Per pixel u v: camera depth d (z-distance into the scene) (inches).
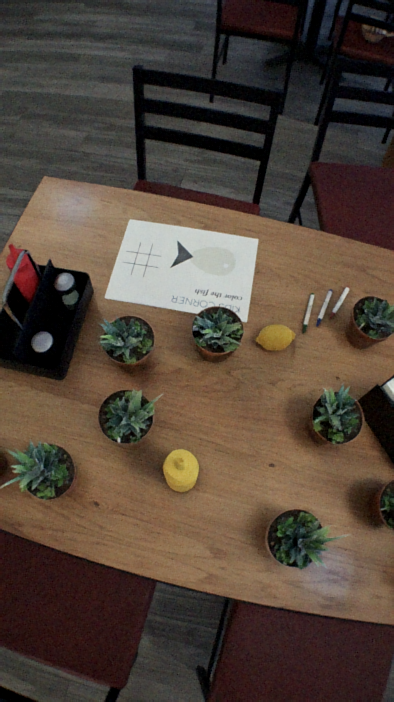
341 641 33.61
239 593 25.80
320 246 36.40
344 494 28.43
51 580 35.20
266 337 31.03
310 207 75.93
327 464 29.24
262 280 34.84
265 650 33.35
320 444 29.79
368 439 29.98
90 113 85.06
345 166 55.53
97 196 37.92
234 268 35.15
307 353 32.47
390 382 26.53
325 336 33.07
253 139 82.65
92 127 83.18
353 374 31.90
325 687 31.91
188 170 78.54
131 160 79.34
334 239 36.77
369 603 25.50
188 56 94.71
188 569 26.35
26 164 78.82
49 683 45.73
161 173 78.08
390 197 53.67
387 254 36.40
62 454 26.11
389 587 25.90
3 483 28.03
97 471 28.66
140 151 49.46
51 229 36.38
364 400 29.33
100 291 34.05
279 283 34.78
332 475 28.94
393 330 29.88
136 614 34.39
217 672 32.77
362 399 29.52
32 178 77.30
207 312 30.15
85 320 33.03
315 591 25.87
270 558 26.72
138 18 102.89
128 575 35.72
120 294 33.93
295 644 33.56
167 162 79.28
